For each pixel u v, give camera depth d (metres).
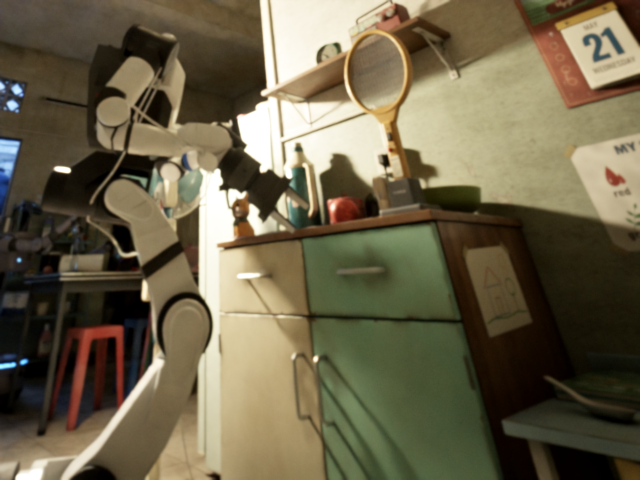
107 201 1.128
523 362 0.857
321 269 1.063
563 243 1.041
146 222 1.127
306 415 0.960
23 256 3.333
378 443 0.835
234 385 1.162
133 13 4.867
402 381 0.836
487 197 1.204
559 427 0.641
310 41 1.996
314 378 0.984
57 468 0.953
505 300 0.917
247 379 1.134
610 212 0.991
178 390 0.947
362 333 0.930
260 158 2.041
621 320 0.923
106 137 0.997
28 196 4.705
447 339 0.799
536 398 0.829
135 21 5.014
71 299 4.501
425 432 0.779
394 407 0.833
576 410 0.715
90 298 4.609
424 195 1.112
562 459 0.792
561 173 1.089
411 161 1.417
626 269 0.942
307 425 0.961
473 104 1.317
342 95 1.740
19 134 4.943
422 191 1.040
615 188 0.998
